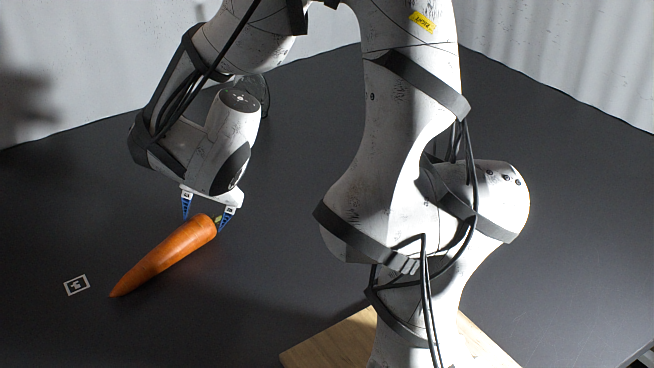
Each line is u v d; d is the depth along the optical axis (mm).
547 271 1100
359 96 1678
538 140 1461
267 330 1012
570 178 1330
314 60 1884
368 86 668
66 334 1020
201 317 1041
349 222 650
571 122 1524
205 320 1035
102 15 1491
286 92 1714
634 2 1381
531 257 1131
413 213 652
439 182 663
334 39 1931
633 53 1431
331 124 1559
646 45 1398
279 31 767
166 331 1018
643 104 1454
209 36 791
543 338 977
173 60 831
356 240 649
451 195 649
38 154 1494
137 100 1654
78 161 1461
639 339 967
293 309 1048
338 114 1600
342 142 1486
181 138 889
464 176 674
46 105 1529
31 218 1284
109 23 1509
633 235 1170
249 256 1163
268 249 1177
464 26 1897
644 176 1326
